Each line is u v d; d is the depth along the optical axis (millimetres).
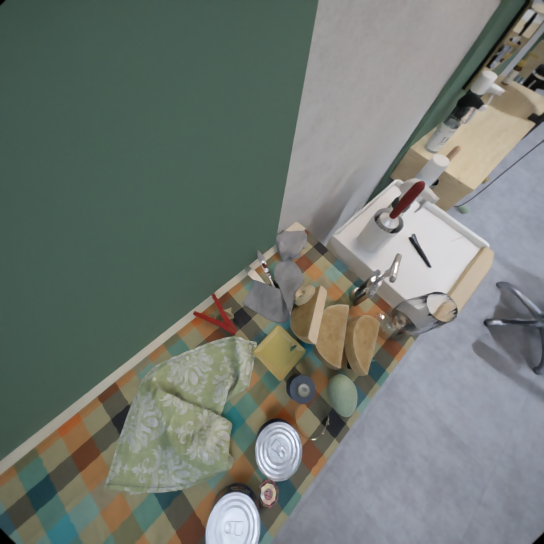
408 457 1232
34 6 119
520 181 2181
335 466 1190
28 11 118
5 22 115
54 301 256
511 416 1357
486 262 731
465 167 974
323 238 1185
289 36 230
